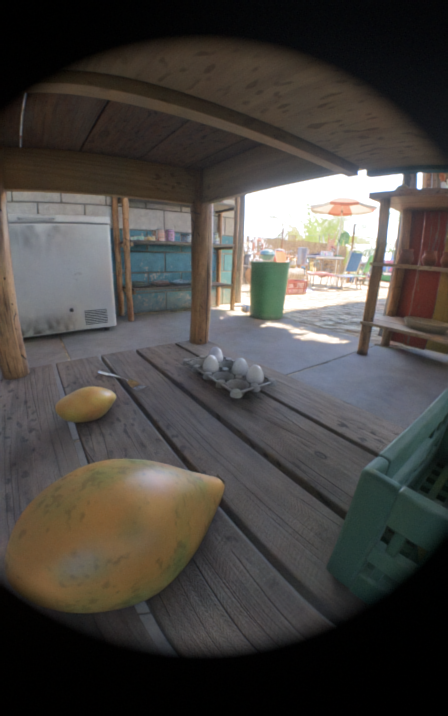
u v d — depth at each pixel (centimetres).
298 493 34.1
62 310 190.6
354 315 297.2
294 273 525.7
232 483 35.9
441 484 31.8
